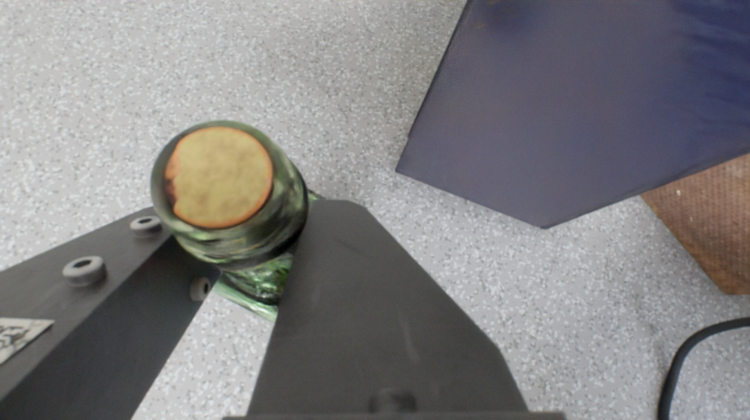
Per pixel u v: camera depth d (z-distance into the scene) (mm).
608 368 268
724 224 267
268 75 299
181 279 85
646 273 293
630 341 276
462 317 57
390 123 302
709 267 295
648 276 293
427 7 341
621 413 260
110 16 296
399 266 71
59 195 252
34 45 280
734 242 267
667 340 280
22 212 246
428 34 332
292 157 282
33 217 246
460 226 284
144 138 271
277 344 51
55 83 274
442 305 60
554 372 262
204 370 234
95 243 77
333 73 308
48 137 262
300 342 51
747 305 297
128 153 266
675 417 264
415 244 275
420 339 53
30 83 272
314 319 56
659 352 276
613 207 307
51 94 271
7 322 54
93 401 57
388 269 70
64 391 51
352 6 330
